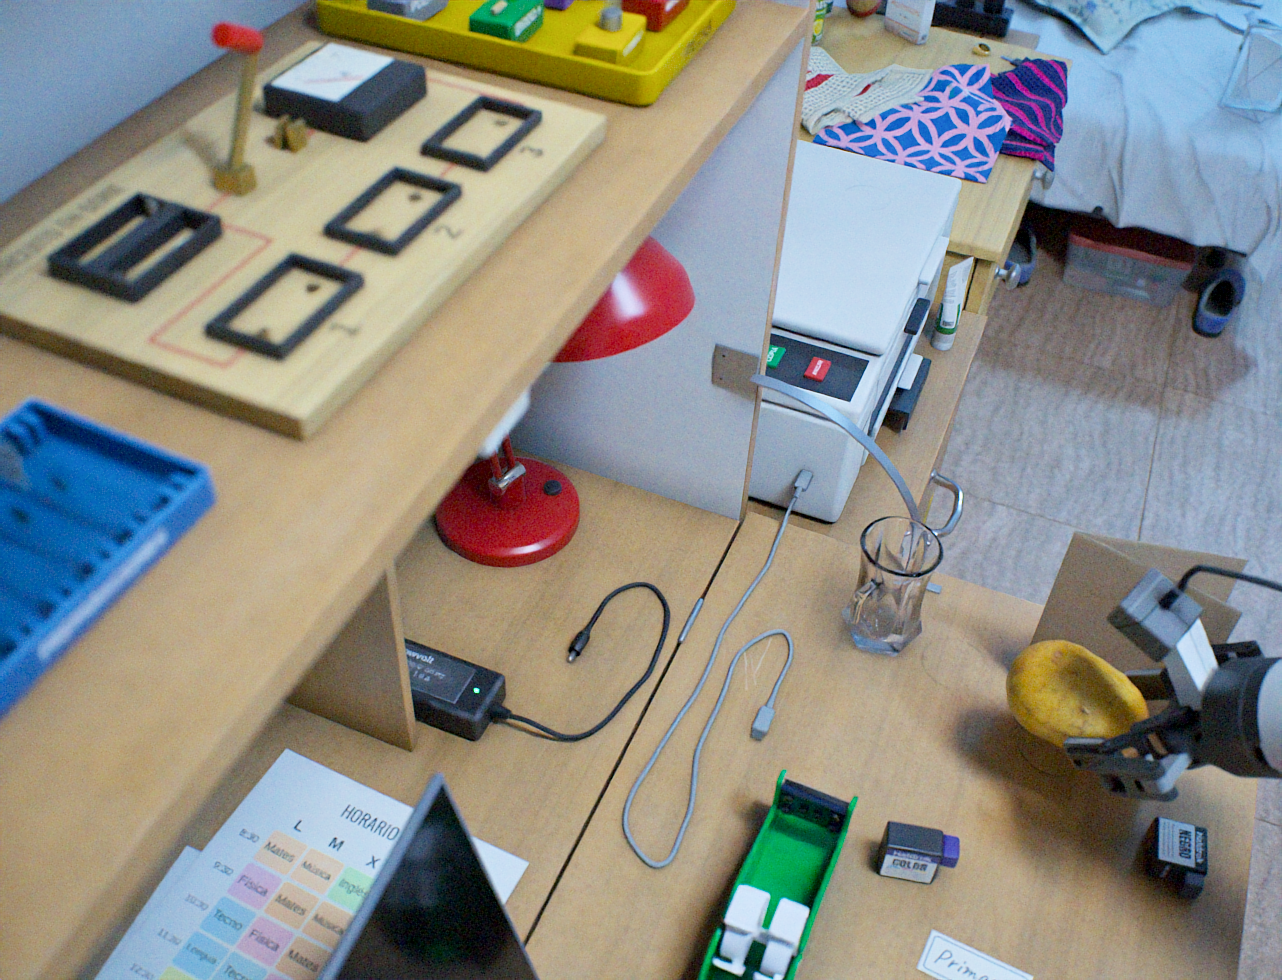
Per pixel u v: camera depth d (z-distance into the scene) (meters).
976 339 1.473
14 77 0.593
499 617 1.058
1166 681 0.884
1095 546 0.916
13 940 0.340
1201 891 0.908
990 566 2.181
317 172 0.619
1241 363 2.660
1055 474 2.366
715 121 0.711
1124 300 2.804
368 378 0.526
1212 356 2.671
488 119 0.668
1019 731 1.005
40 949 0.339
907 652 1.057
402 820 0.912
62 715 0.397
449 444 0.501
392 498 0.477
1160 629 0.783
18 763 0.383
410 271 0.562
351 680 0.922
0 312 0.526
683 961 0.849
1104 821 0.949
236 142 0.590
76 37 0.624
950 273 1.382
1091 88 2.566
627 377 1.100
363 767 0.944
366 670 0.905
